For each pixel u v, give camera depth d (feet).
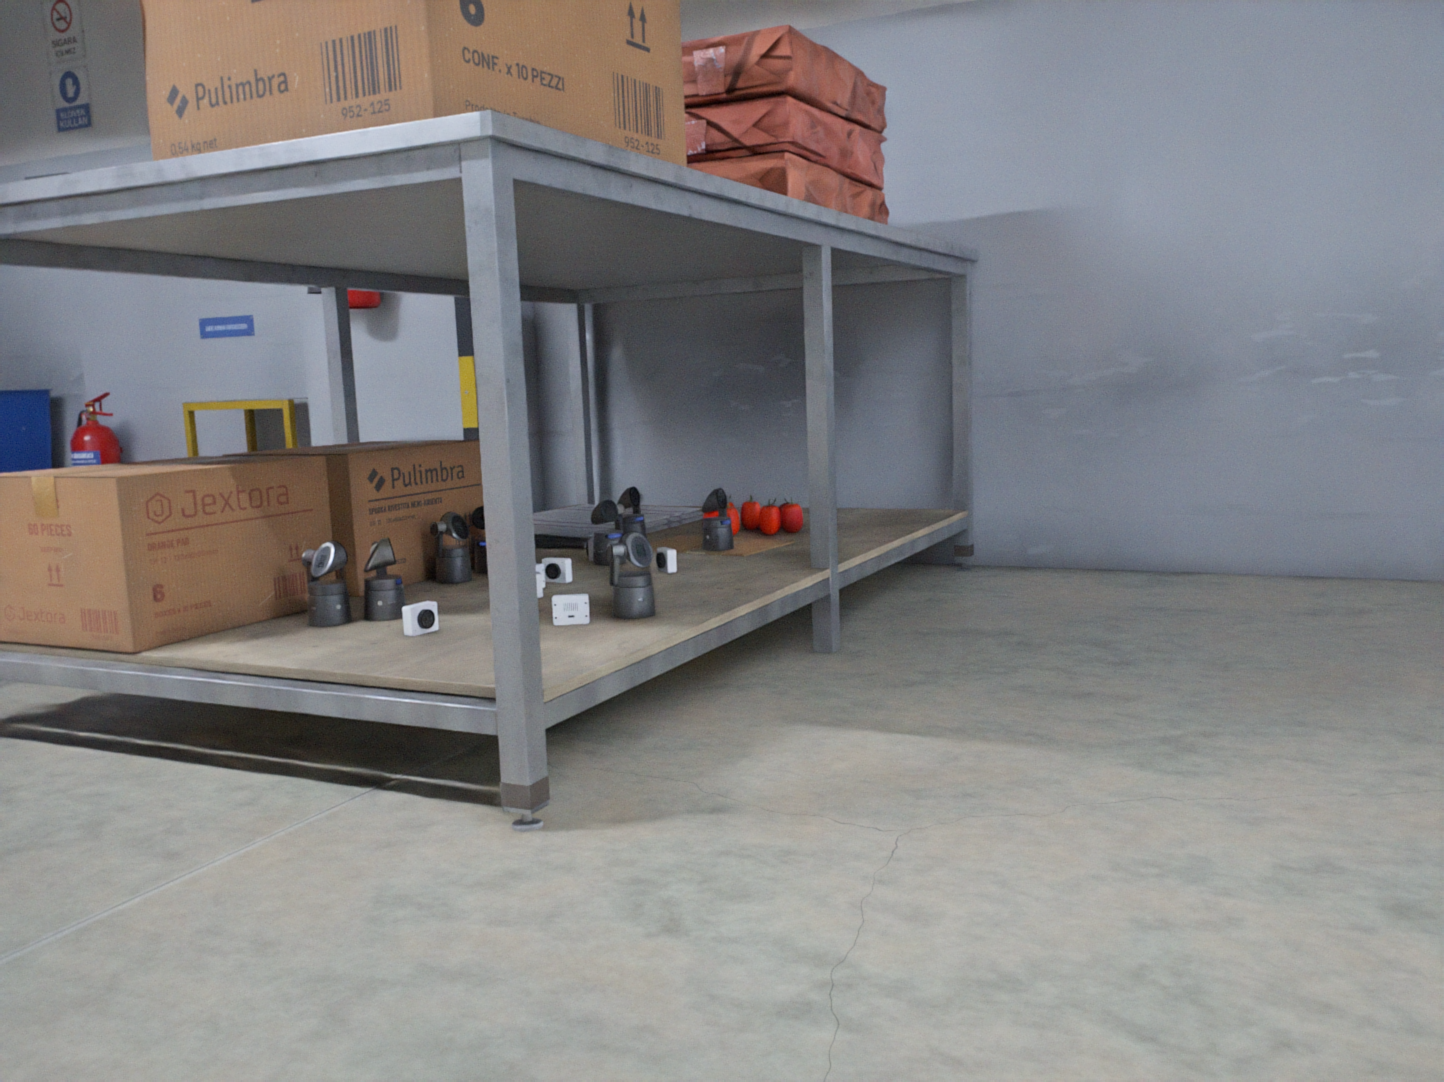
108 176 5.118
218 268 7.919
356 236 7.057
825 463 7.335
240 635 6.044
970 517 10.271
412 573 7.427
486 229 4.387
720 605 6.342
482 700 4.817
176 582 5.918
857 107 8.310
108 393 14.477
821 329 7.231
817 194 7.719
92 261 7.130
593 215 6.519
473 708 4.728
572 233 7.267
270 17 4.957
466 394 11.484
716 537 8.239
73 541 5.799
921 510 10.285
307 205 5.833
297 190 4.759
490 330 4.440
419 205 5.948
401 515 7.328
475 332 4.470
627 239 7.677
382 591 6.249
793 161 7.382
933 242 8.959
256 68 5.035
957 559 10.327
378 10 4.670
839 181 7.981
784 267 10.094
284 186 4.785
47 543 5.884
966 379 10.086
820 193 7.758
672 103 5.999
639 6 5.727
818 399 7.299
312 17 4.842
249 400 12.765
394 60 4.664
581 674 4.969
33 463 15.112
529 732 4.641
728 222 6.067
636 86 5.732
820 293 7.204
